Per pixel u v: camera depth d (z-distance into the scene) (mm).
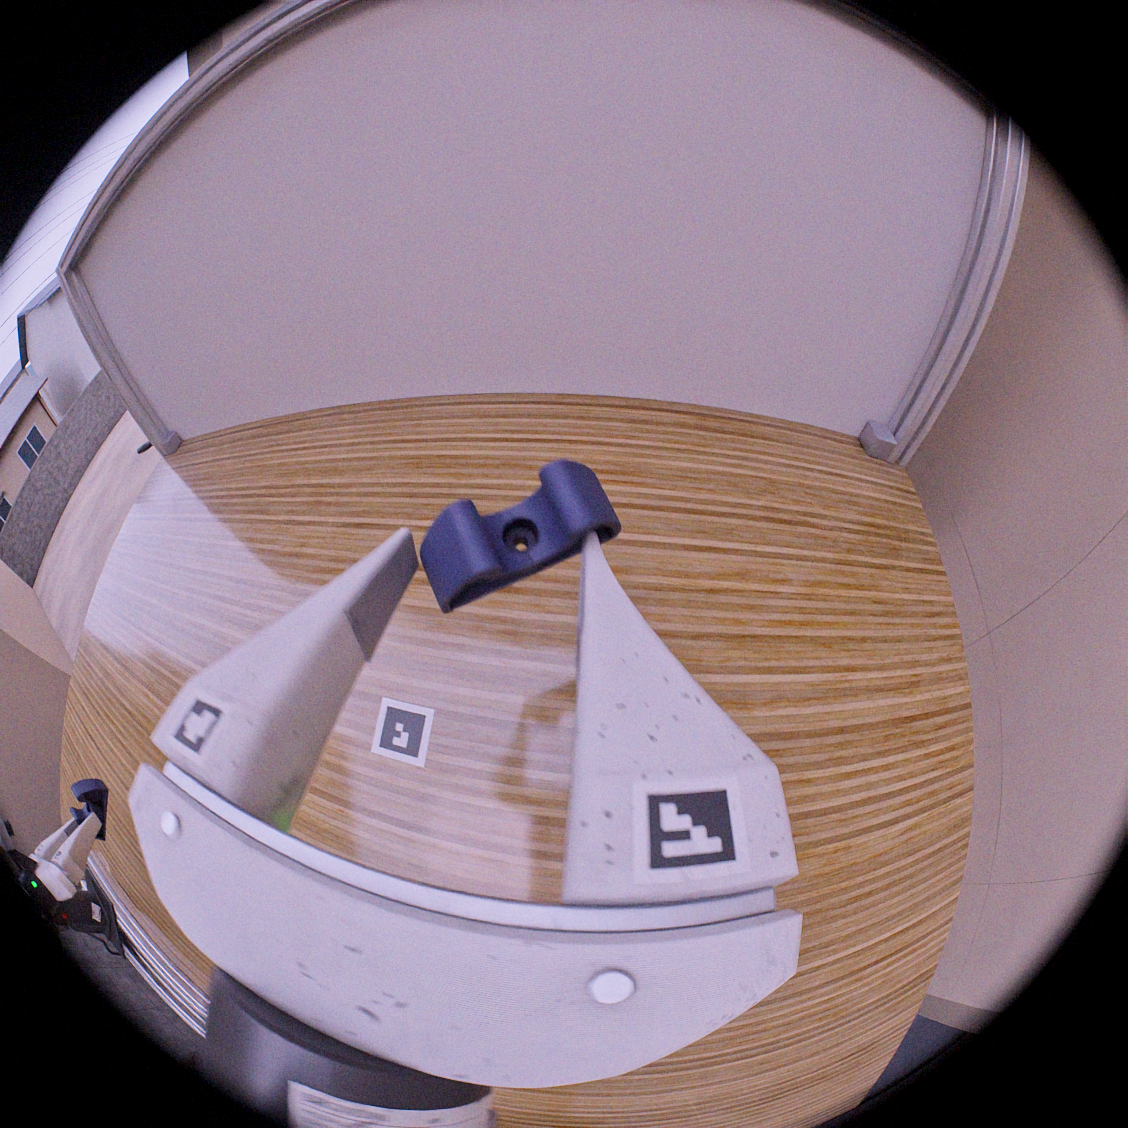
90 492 2342
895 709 245
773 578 322
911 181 105
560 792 246
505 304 357
